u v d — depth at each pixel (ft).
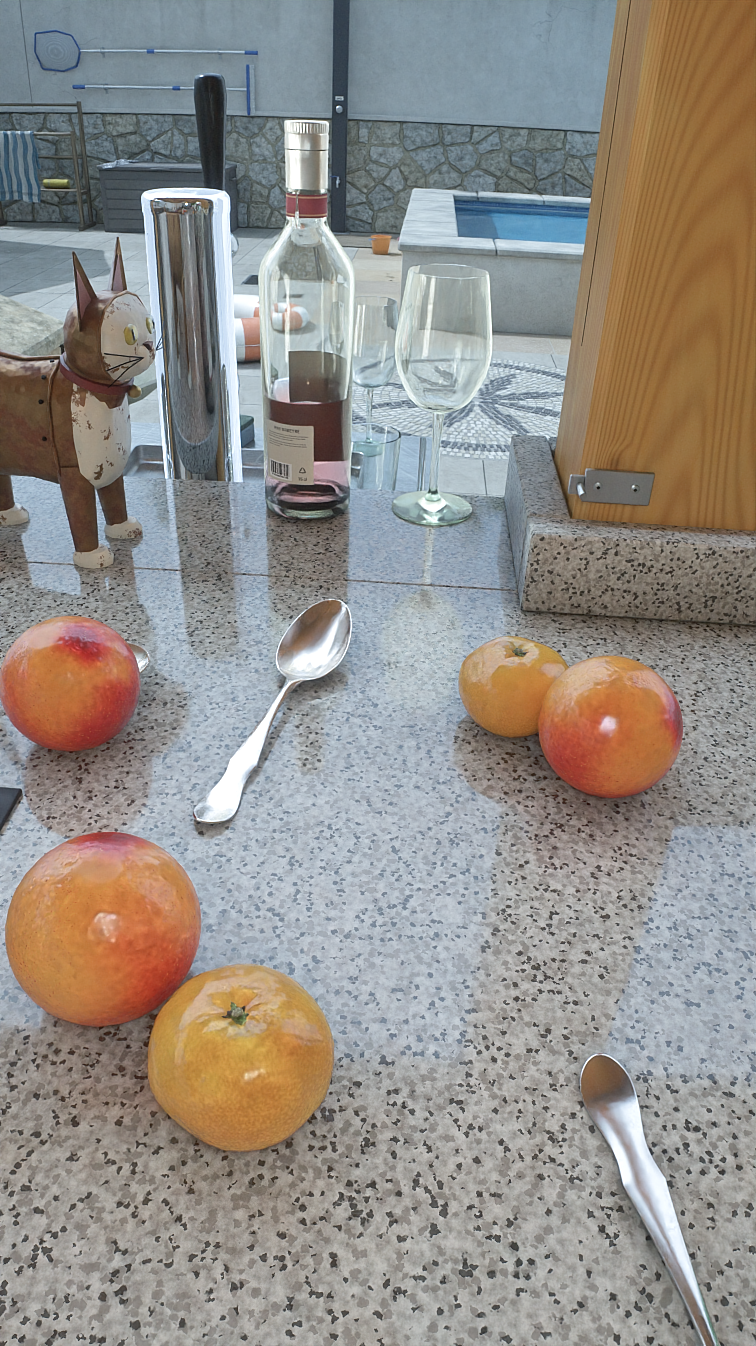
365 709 1.781
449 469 11.213
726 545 2.006
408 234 17.632
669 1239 0.940
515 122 26.465
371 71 26.065
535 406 13.525
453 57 25.735
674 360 1.890
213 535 2.414
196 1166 1.019
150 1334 0.871
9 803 1.501
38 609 2.059
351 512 2.571
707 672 1.938
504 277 17.016
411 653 1.958
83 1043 1.146
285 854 1.444
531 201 24.920
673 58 1.584
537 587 2.085
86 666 1.522
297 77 26.260
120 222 27.026
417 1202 0.995
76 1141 1.037
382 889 1.390
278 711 1.765
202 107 2.703
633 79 1.690
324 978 1.248
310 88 26.407
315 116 26.688
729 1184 1.019
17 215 28.748
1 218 28.221
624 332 1.865
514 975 1.263
